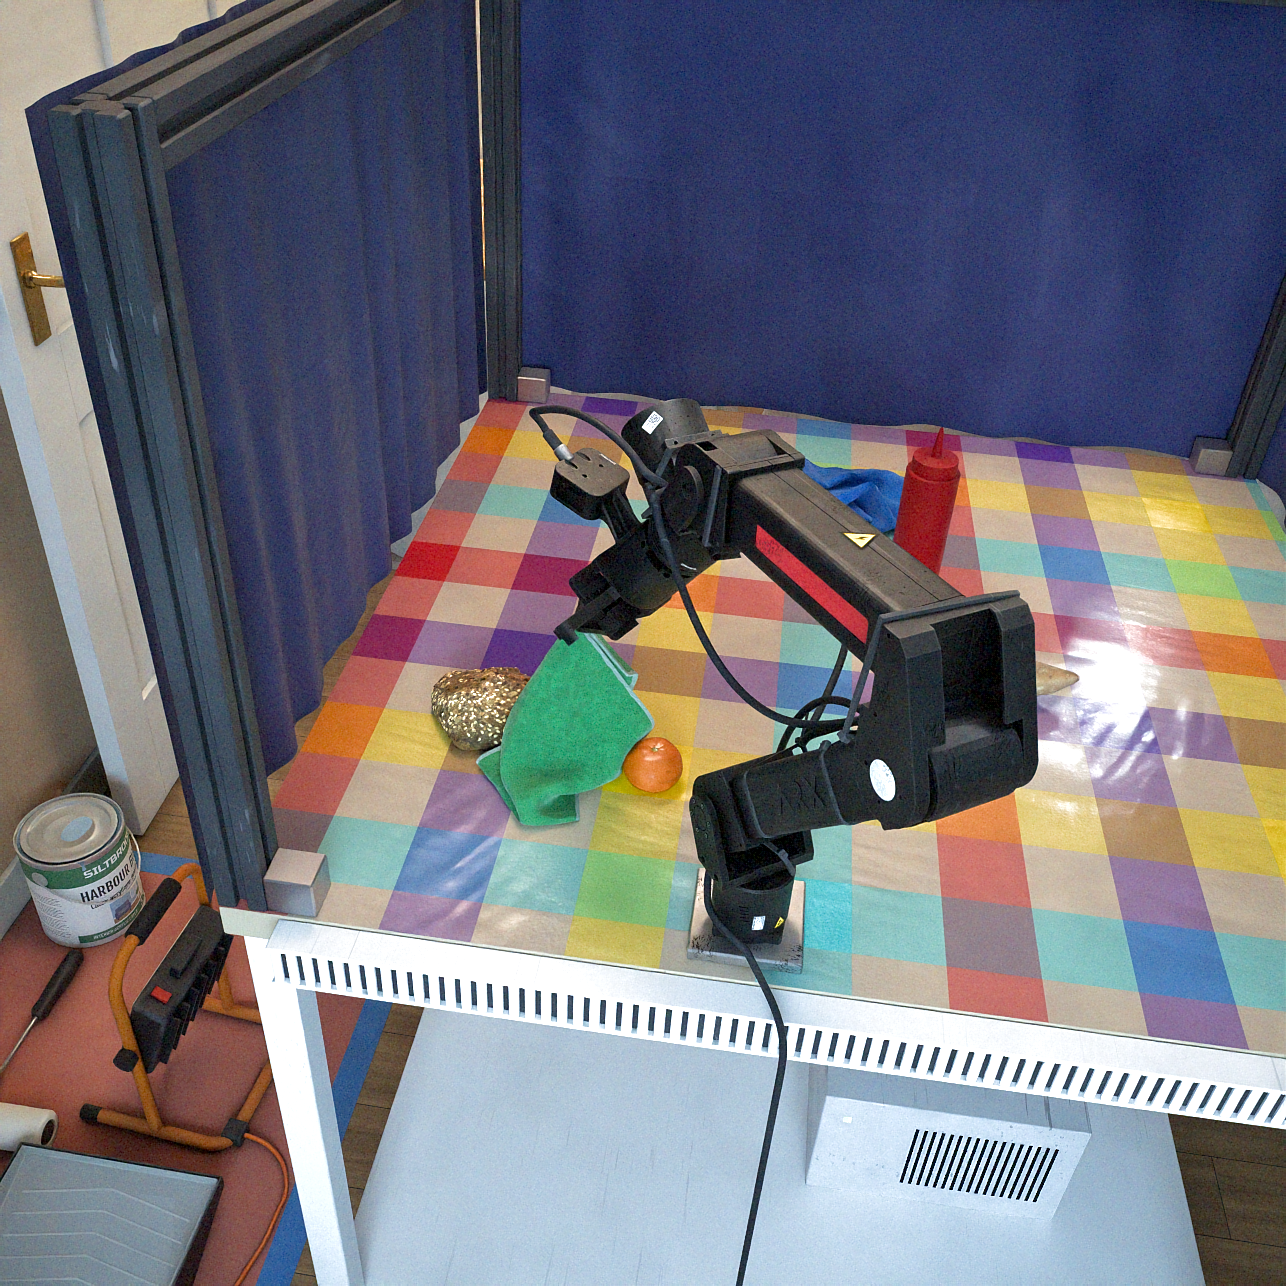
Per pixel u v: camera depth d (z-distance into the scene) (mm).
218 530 816
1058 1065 927
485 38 1462
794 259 1621
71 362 1867
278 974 985
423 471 1475
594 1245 1487
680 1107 1640
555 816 1079
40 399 1796
